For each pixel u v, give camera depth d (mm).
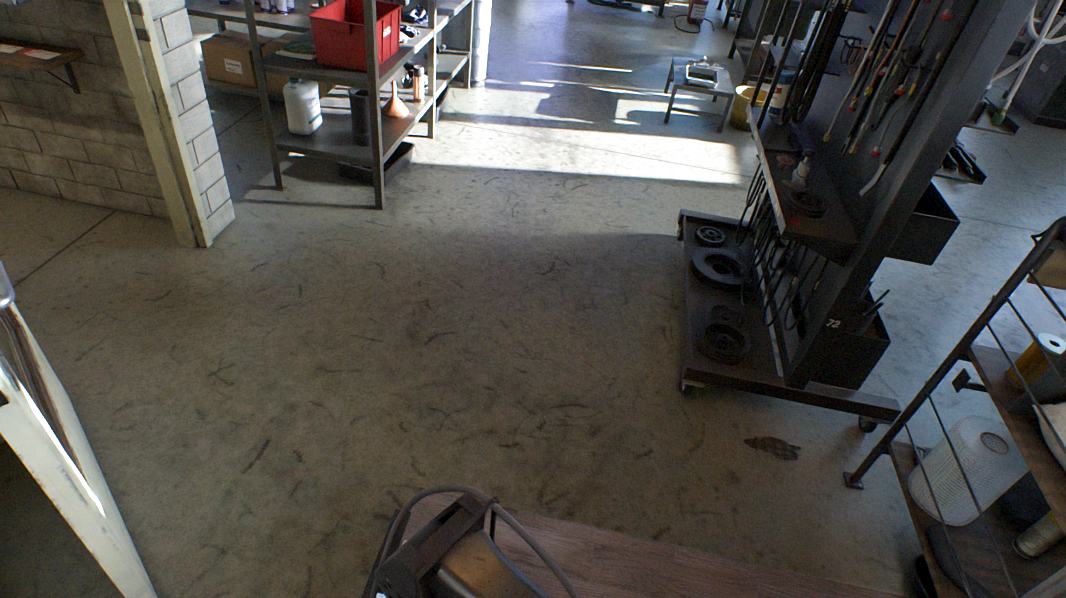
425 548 509
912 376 2607
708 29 6596
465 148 3807
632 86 4971
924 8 1735
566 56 5379
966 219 3797
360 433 2089
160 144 2430
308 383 2233
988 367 1629
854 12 2268
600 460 2107
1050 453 1410
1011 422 1479
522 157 3793
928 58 1661
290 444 2025
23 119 2685
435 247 2966
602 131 4221
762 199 2963
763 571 1061
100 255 2661
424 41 3308
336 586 1686
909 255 1850
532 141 3983
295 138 3094
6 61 2273
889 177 1758
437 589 507
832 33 2033
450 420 2172
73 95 2555
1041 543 1653
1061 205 4120
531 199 3412
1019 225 3816
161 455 1940
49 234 2736
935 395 2530
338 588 1683
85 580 1622
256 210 3051
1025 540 1690
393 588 550
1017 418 1489
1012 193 4179
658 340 2616
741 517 1989
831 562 1896
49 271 2547
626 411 2290
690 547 1889
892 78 1857
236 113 3859
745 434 2263
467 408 2222
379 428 2113
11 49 2342
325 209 3122
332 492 1906
